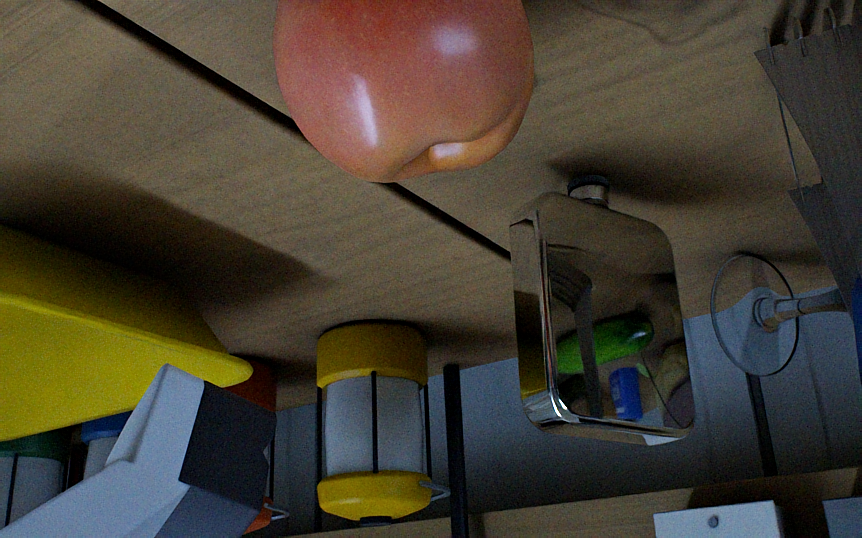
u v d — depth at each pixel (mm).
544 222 380
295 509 889
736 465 651
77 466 980
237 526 92
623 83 349
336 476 573
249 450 96
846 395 621
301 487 893
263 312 583
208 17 299
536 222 380
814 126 266
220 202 429
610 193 440
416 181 418
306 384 763
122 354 551
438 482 799
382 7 221
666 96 359
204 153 385
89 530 76
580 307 375
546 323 362
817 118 266
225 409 98
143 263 496
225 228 458
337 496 568
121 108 349
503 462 766
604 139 389
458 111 229
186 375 99
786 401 644
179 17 299
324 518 864
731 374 673
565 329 365
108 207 429
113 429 735
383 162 238
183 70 328
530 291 373
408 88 223
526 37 244
